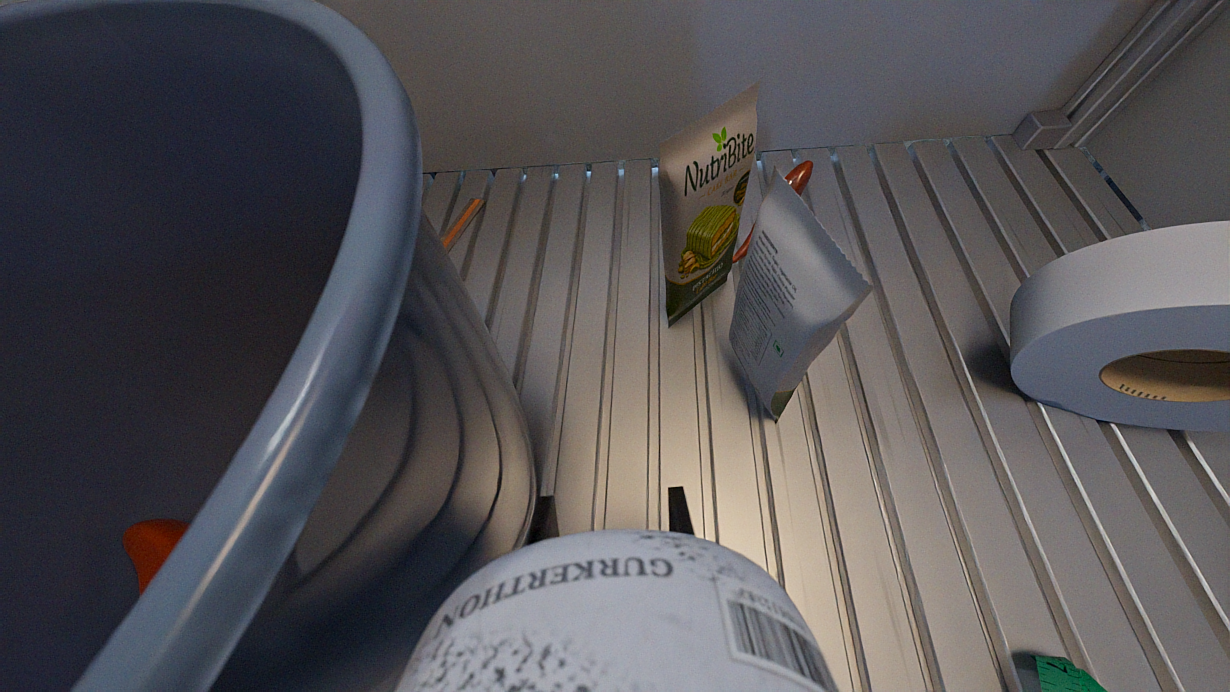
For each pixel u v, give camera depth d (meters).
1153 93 0.363
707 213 0.262
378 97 0.093
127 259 0.216
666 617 0.057
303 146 0.185
